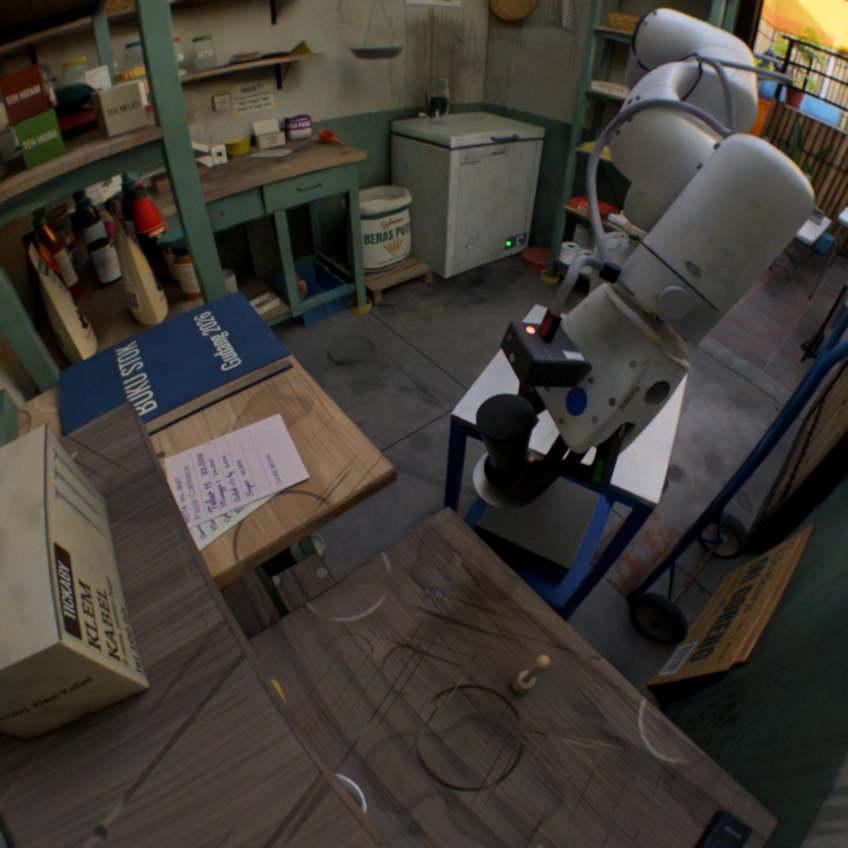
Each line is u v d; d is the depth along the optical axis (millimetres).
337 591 499
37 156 417
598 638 1265
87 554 122
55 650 83
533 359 271
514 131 2139
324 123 2042
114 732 107
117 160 468
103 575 128
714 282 237
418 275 2482
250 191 1539
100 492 169
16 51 852
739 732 588
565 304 2479
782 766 399
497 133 2080
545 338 288
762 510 1501
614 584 1381
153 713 114
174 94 455
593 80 1929
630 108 255
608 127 269
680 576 1400
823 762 331
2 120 497
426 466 1689
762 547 1466
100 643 103
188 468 441
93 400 479
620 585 1378
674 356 274
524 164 2350
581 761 378
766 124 3687
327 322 2279
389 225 2254
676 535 1503
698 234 231
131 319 737
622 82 1821
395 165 2358
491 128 2125
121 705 114
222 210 1513
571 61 1947
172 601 141
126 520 161
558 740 394
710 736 675
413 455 1721
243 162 1661
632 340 278
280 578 1142
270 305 2032
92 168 450
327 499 431
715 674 944
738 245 221
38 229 658
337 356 2096
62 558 105
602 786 359
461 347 2168
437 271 2564
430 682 435
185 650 130
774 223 208
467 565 529
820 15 3742
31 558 96
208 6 1292
